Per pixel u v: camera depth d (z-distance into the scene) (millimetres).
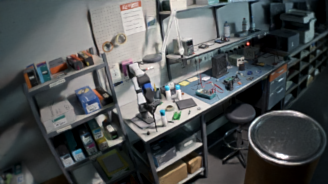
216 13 2319
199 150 2449
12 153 1499
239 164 2294
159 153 1794
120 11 1729
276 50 2440
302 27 2921
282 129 1351
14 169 1421
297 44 2694
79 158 1525
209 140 2766
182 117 1702
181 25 2141
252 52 2561
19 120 1490
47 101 1606
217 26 2383
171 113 1778
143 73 1431
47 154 1710
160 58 1706
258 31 2558
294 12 2954
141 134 1579
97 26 1659
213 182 2138
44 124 1307
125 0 1741
